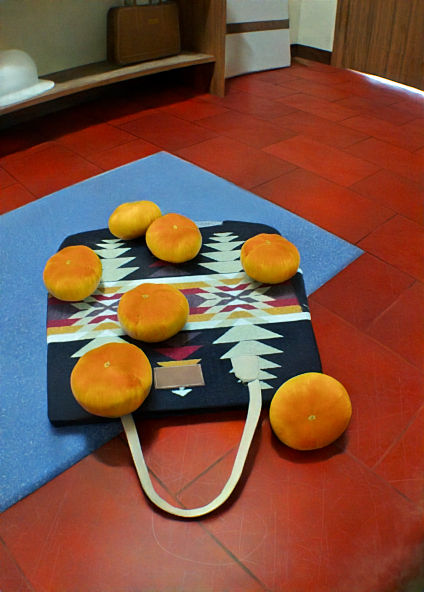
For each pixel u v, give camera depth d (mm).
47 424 567
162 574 426
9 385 613
